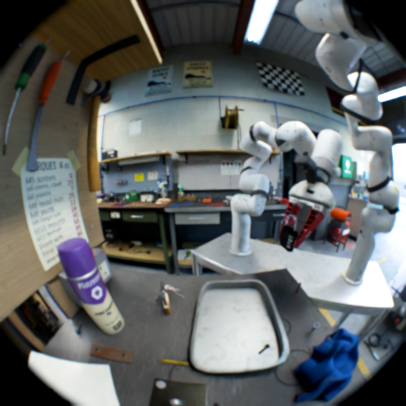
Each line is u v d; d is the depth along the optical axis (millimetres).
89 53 122
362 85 95
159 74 1673
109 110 1783
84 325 139
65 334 87
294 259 576
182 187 1907
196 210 1372
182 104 1793
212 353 143
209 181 1943
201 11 752
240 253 685
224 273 600
